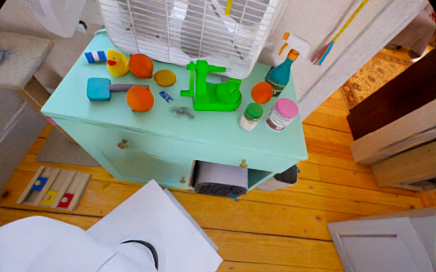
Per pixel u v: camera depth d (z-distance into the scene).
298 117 0.689
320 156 1.549
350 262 1.110
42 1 0.255
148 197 0.561
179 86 0.635
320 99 0.976
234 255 1.056
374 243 0.967
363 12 0.624
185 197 1.152
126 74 0.611
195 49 0.632
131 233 0.507
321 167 1.495
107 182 1.077
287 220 1.222
